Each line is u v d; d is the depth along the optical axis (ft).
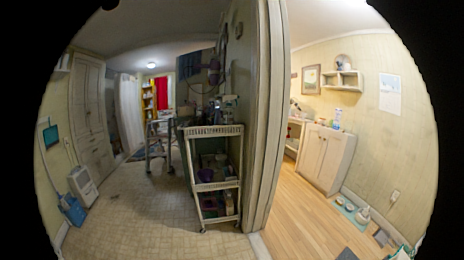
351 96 2.972
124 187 3.956
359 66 2.068
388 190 1.799
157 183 4.573
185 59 5.557
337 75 3.199
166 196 3.922
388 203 1.709
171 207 3.474
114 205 2.903
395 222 1.189
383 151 2.060
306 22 2.265
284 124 1.821
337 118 3.365
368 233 1.877
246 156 2.293
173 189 4.334
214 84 2.968
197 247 2.359
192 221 3.086
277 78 1.485
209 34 4.007
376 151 2.357
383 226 1.657
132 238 2.087
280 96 1.615
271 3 0.807
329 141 3.611
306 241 2.406
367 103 2.368
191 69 5.642
